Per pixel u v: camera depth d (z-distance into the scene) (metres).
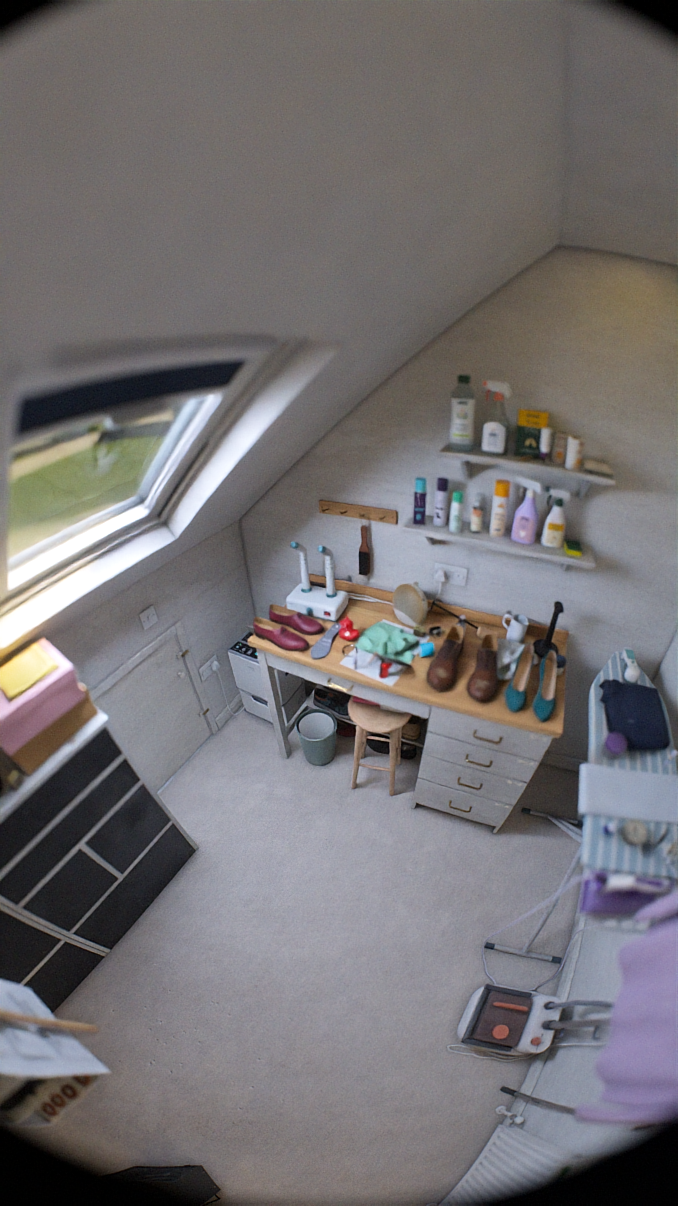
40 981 0.666
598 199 0.482
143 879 1.215
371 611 1.759
